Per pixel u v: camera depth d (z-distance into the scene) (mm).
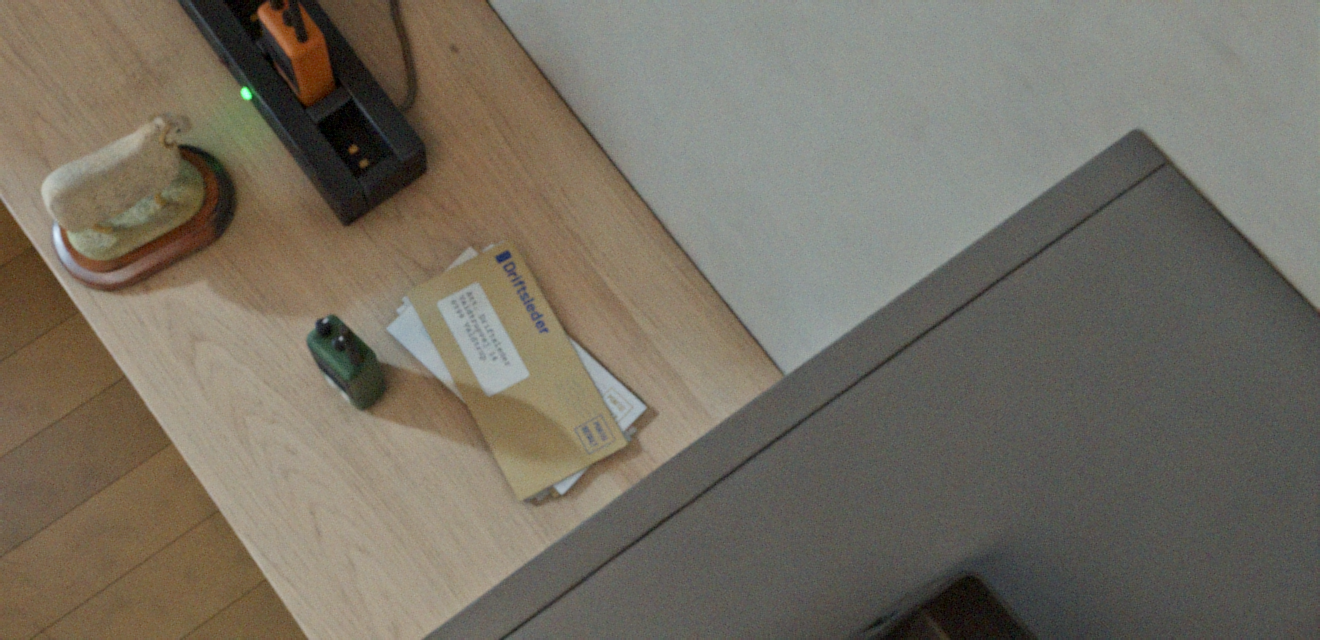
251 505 1110
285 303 1150
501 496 1108
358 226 1165
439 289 1140
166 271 1158
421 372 1134
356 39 1205
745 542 553
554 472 1102
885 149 775
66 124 1191
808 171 871
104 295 1154
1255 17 511
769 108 866
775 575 550
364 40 1204
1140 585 547
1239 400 563
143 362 1140
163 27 1210
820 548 552
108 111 1193
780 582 549
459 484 1111
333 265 1157
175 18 1212
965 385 567
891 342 572
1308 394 563
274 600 1872
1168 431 561
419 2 1211
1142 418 562
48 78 1201
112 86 1198
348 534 1103
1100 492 555
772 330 1094
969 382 567
